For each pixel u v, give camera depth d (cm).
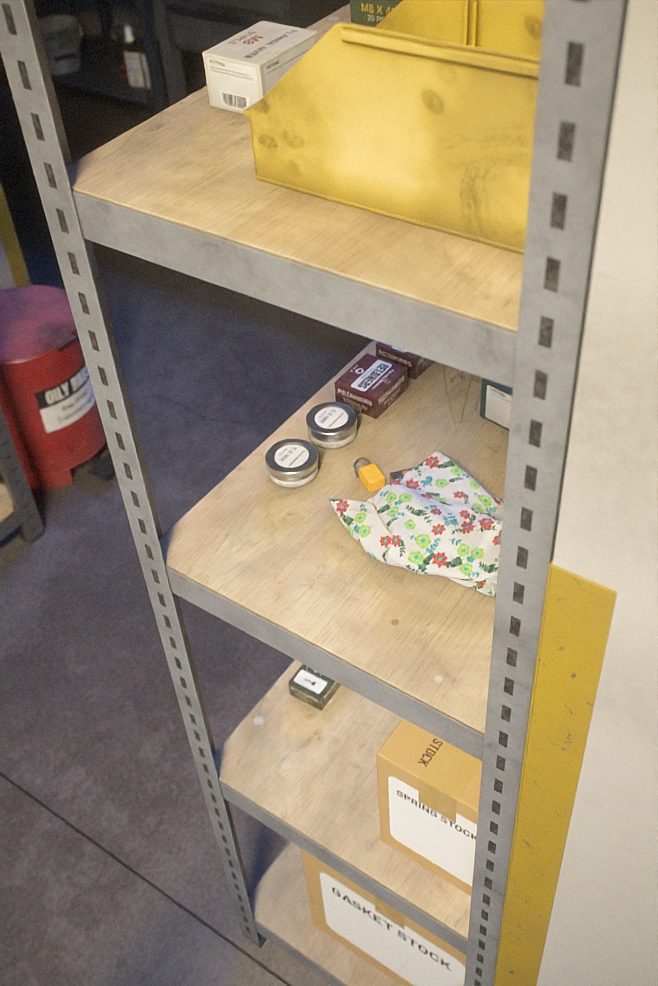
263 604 101.8
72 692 212.1
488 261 65.9
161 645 219.4
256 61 81.4
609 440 57.9
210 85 85.3
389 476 114.0
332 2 329.2
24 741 204.3
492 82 60.1
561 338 58.2
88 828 189.5
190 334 303.5
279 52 82.4
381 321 66.3
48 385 238.5
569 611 68.6
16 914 178.5
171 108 87.0
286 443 115.4
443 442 117.5
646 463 57.3
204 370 290.1
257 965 169.3
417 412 121.7
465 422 119.8
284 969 168.5
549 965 103.8
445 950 136.7
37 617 227.7
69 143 405.9
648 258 49.6
